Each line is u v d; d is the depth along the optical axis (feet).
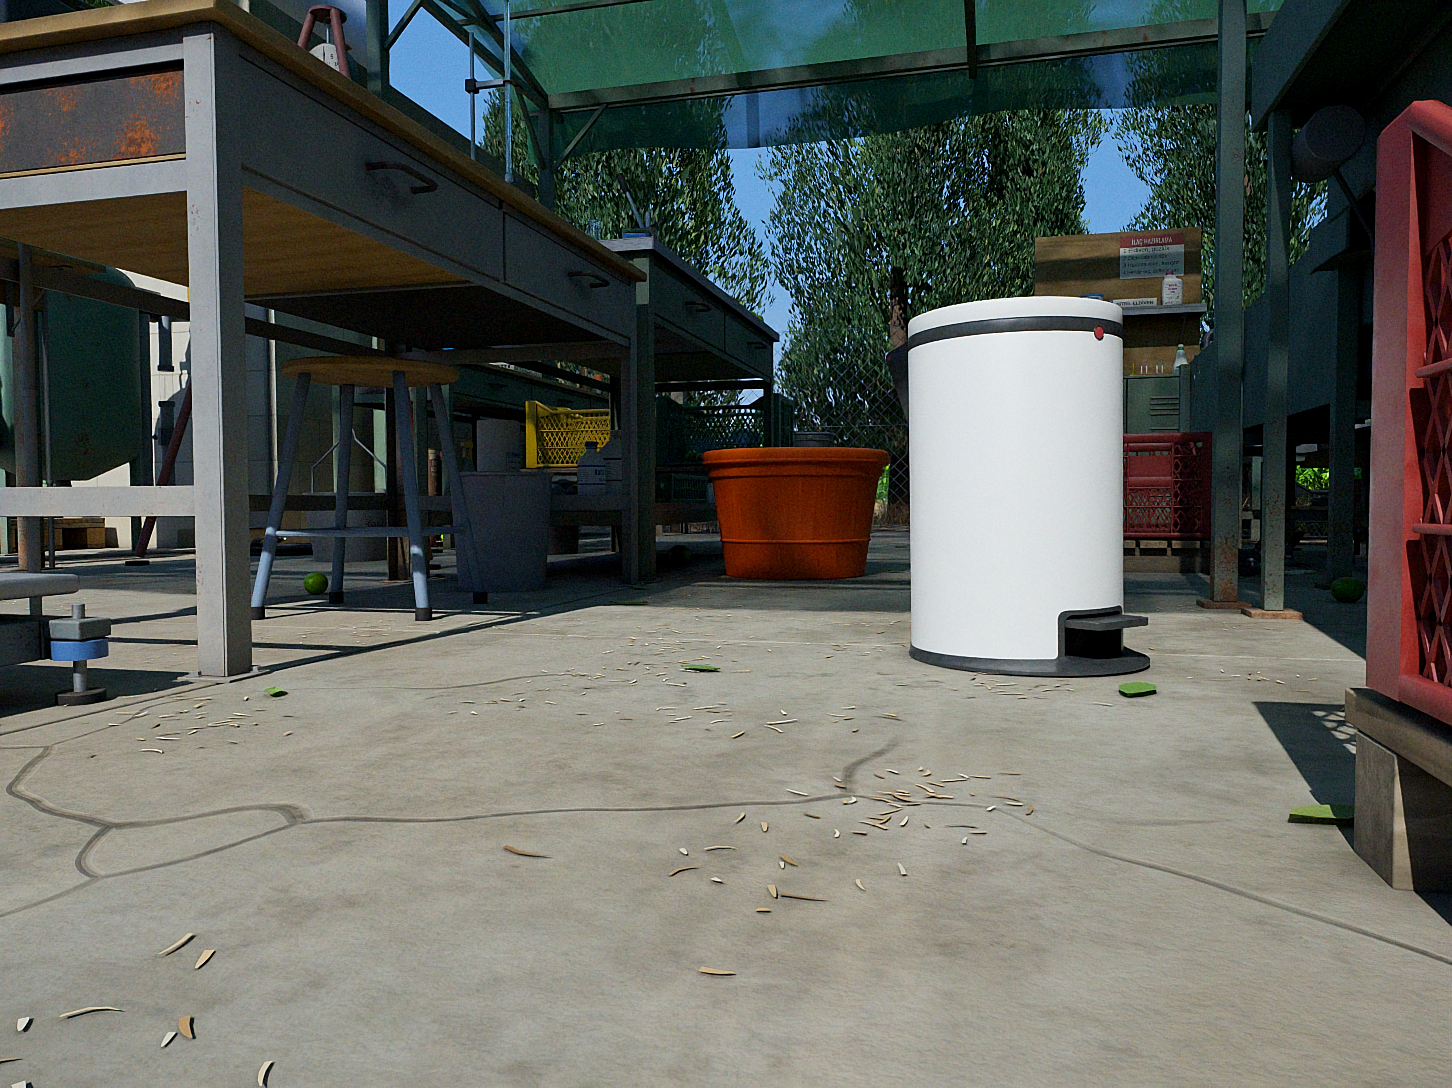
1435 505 1.577
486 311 6.782
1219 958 1.436
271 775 2.429
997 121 28.620
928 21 19.868
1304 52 4.902
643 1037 1.229
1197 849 1.886
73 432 12.424
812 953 1.457
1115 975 1.385
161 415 14.569
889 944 1.486
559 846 1.917
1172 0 19.075
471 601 6.781
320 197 4.254
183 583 8.455
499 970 1.408
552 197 23.065
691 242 33.239
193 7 3.604
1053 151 29.869
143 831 2.015
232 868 1.807
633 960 1.437
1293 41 5.086
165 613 6.101
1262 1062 1.169
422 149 5.010
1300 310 8.698
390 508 8.478
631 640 4.809
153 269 5.540
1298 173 5.601
